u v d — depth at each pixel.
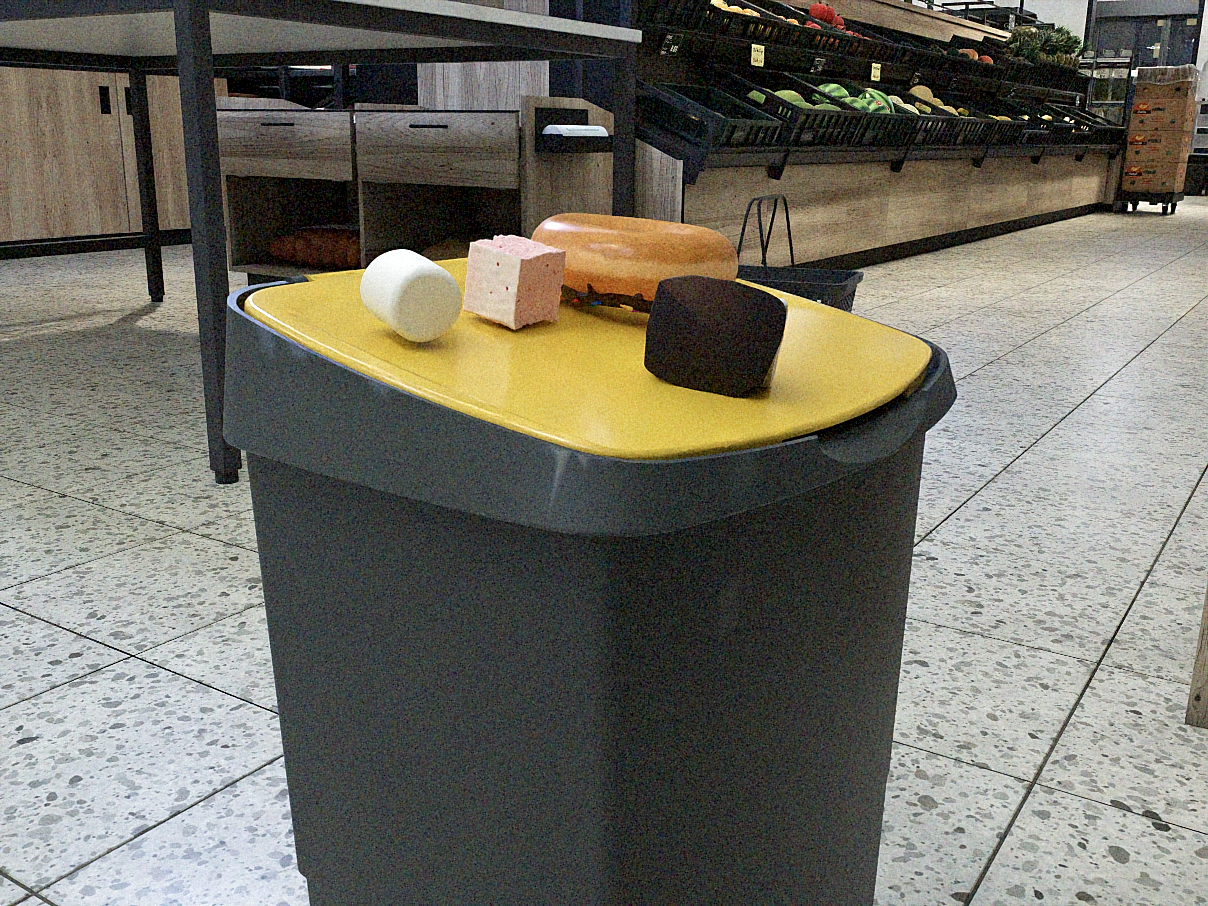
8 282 4.266
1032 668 1.288
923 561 1.608
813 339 0.572
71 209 5.133
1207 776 1.075
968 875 0.926
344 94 4.217
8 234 4.913
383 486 0.423
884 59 5.525
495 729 0.440
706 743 0.446
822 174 4.502
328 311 0.500
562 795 0.430
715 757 0.452
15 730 1.124
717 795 0.459
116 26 2.519
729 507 0.402
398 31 2.076
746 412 0.445
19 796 1.014
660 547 0.404
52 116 4.993
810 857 0.534
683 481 0.390
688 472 0.391
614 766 0.418
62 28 2.594
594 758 0.418
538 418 0.407
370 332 0.479
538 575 0.408
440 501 0.408
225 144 3.803
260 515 0.503
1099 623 1.411
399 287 0.450
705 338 0.459
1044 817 1.006
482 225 3.990
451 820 0.468
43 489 1.865
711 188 3.769
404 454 0.415
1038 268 5.243
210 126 1.765
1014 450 2.186
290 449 0.453
